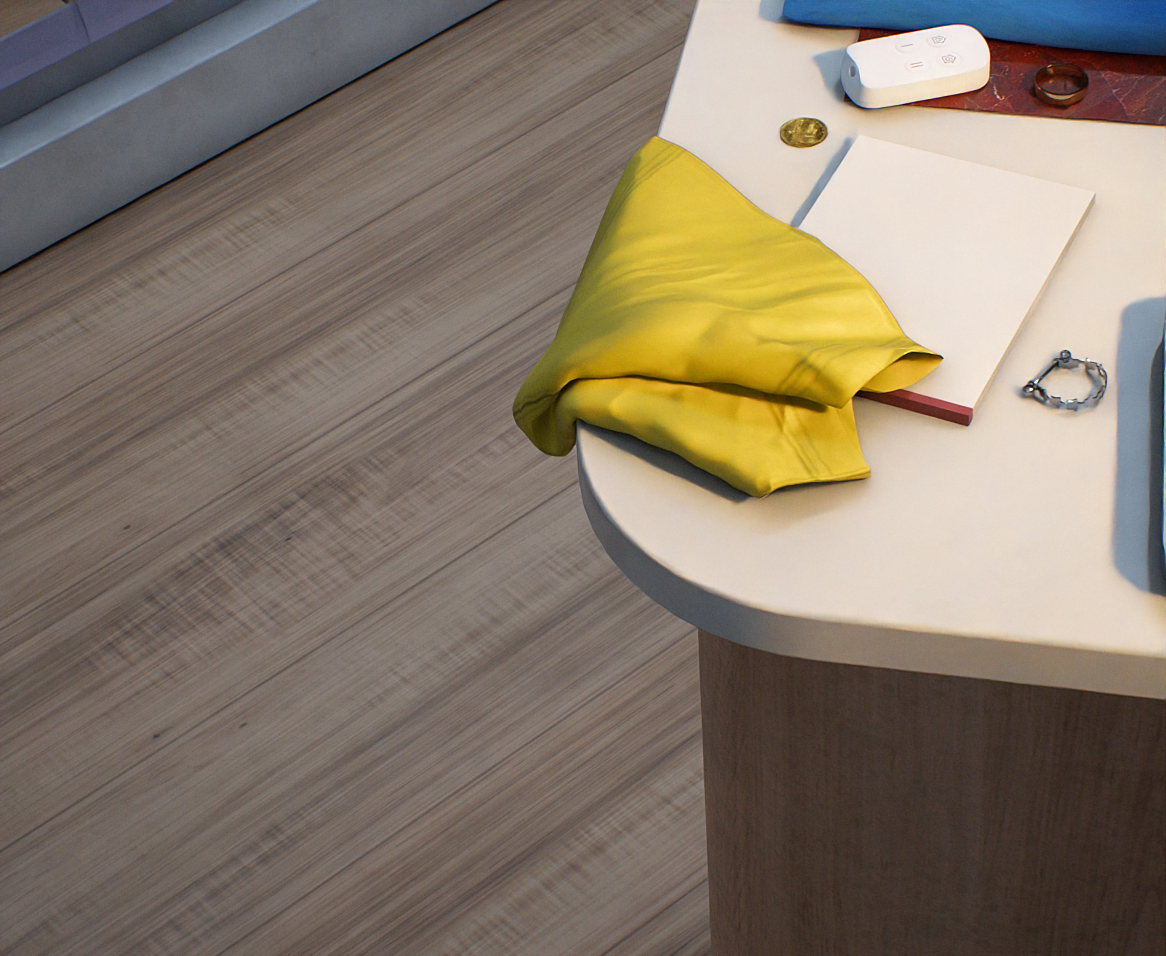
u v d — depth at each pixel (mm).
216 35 2981
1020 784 1403
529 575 2639
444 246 2931
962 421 1262
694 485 1247
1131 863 1424
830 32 1442
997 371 1282
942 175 1361
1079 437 1256
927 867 1452
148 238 2957
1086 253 1331
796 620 1200
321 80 3070
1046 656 1188
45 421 2793
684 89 1418
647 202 1362
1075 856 1428
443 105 3074
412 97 3085
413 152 3027
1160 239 1334
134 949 2393
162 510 2711
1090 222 1344
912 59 1403
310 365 2828
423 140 3039
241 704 2555
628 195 1371
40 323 2882
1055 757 1388
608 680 2555
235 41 2974
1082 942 1467
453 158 3018
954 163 1366
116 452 2762
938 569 1210
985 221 1339
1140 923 1450
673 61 3105
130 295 2903
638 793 2474
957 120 1395
